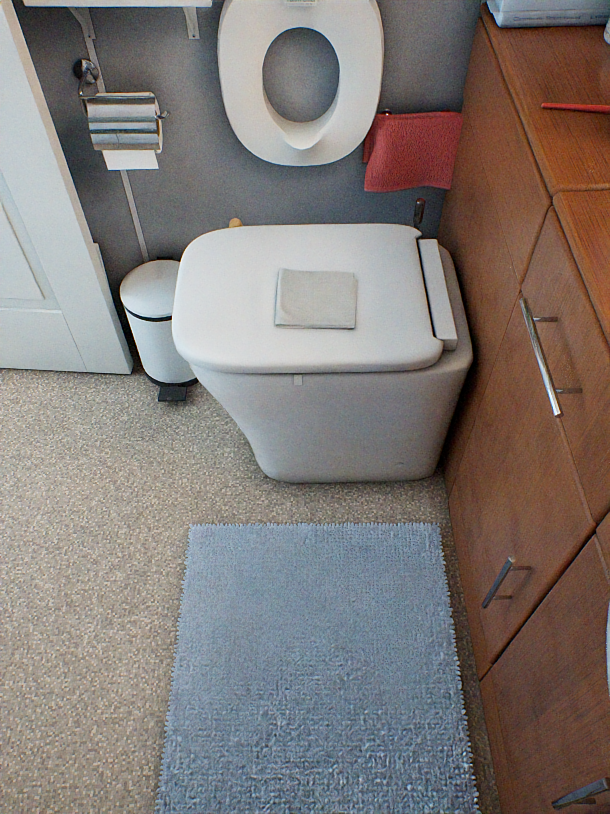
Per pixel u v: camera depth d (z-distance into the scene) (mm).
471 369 1173
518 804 956
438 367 1099
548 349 799
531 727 891
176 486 1410
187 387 1572
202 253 1209
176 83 1178
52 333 1486
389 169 1271
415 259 1199
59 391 1565
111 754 1105
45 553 1319
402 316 1110
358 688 1154
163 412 1528
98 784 1079
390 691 1150
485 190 1070
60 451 1464
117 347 1509
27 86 1030
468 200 1176
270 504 1383
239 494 1398
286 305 1117
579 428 715
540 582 842
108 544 1330
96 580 1284
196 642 1196
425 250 1224
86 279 1346
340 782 1066
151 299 1374
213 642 1191
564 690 774
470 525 1186
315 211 1400
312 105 1215
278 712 1131
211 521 1360
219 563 1282
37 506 1382
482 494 1103
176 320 1110
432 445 1306
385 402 1161
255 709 1134
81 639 1217
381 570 1276
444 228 1371
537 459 843
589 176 791
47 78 1168
